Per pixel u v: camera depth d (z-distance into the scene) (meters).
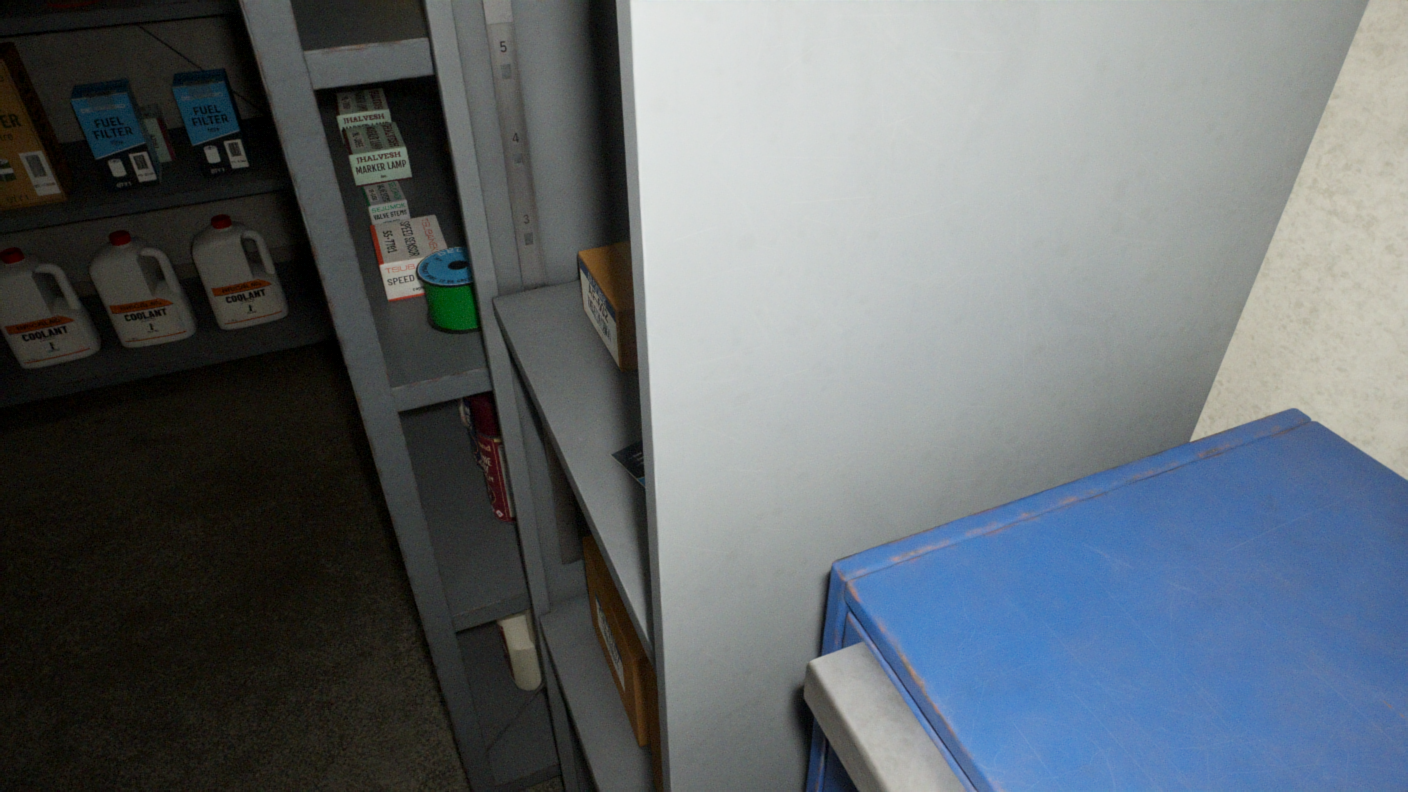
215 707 1.657
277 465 2.183
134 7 1.879
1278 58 0.388
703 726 0.501
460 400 1.441
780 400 0.384
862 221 0.348
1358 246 0.440
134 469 2.171
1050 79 0.346
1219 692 0.332
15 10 1.851
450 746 1.596
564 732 1.283
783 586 0.458
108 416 2.332
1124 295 0.436
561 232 0.864
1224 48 0.372
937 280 0.381
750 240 0.332
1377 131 0.420
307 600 1.855
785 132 0.313
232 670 1.720
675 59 0.283
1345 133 0.433
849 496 0.439
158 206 2.105
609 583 0.975
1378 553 0.387
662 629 0.440
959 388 0.426
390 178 1.354
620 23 0.281
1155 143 0.387
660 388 0.354
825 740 0.446
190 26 2.339
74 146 2.323
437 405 1.517
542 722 1.498
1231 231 0.442
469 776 1.361
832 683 0.356
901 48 0.313
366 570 1.919
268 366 2.508
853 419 0.409
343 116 1.442
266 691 1.684
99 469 2.171
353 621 1.812
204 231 2.328
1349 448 0.441
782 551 0.442
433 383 0.967
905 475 0.447
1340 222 0.445
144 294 2.293
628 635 0.921
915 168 0.344
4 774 1.553
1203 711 0.326
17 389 2.222
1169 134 0.388
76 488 2.118
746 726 0.518
